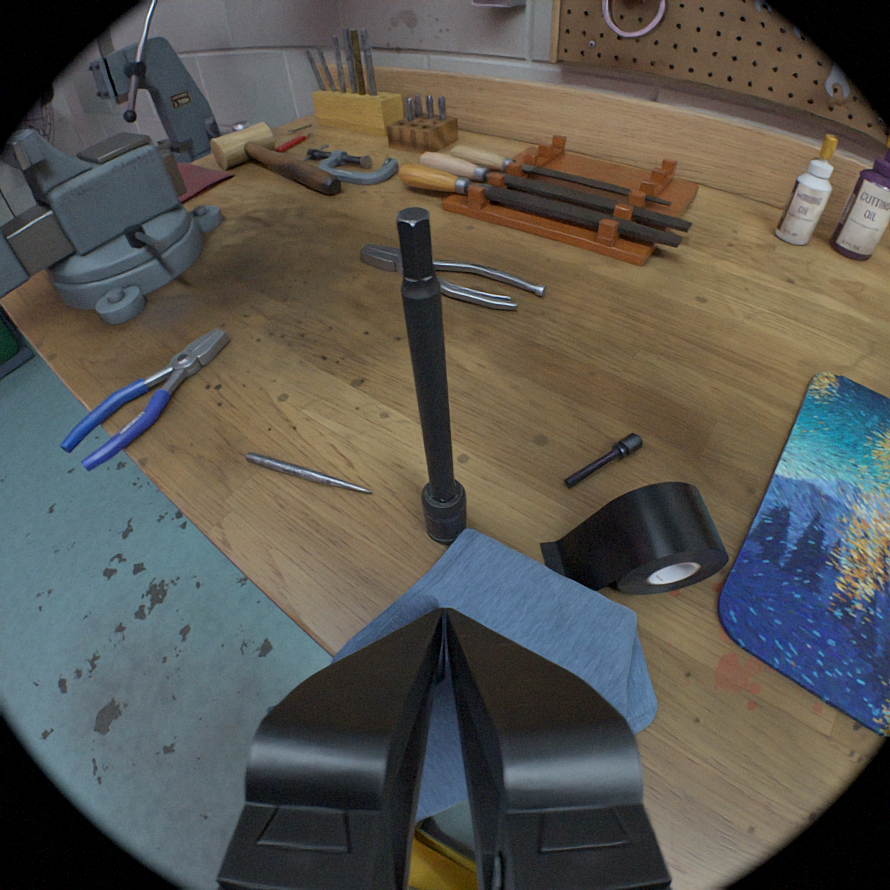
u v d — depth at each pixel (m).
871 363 0.371
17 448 1.549
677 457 0.318
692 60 0.507
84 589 1.196
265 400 0.372
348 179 0.642
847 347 0.385
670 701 0.222
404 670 0.085
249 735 0.967
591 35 0.556
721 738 0.208
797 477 0.297
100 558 1.258
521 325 0.418
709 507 0.292
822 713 0.209
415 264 0.144
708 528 0.223
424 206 0.583
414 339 0.167
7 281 0.403
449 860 0.657
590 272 0.469
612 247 0.478
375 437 0.342
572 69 0.628
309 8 0.796
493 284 0.462
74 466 1.483
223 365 0.402
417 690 0.086
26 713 0.965
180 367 0.387
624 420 0.342
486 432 0.340
